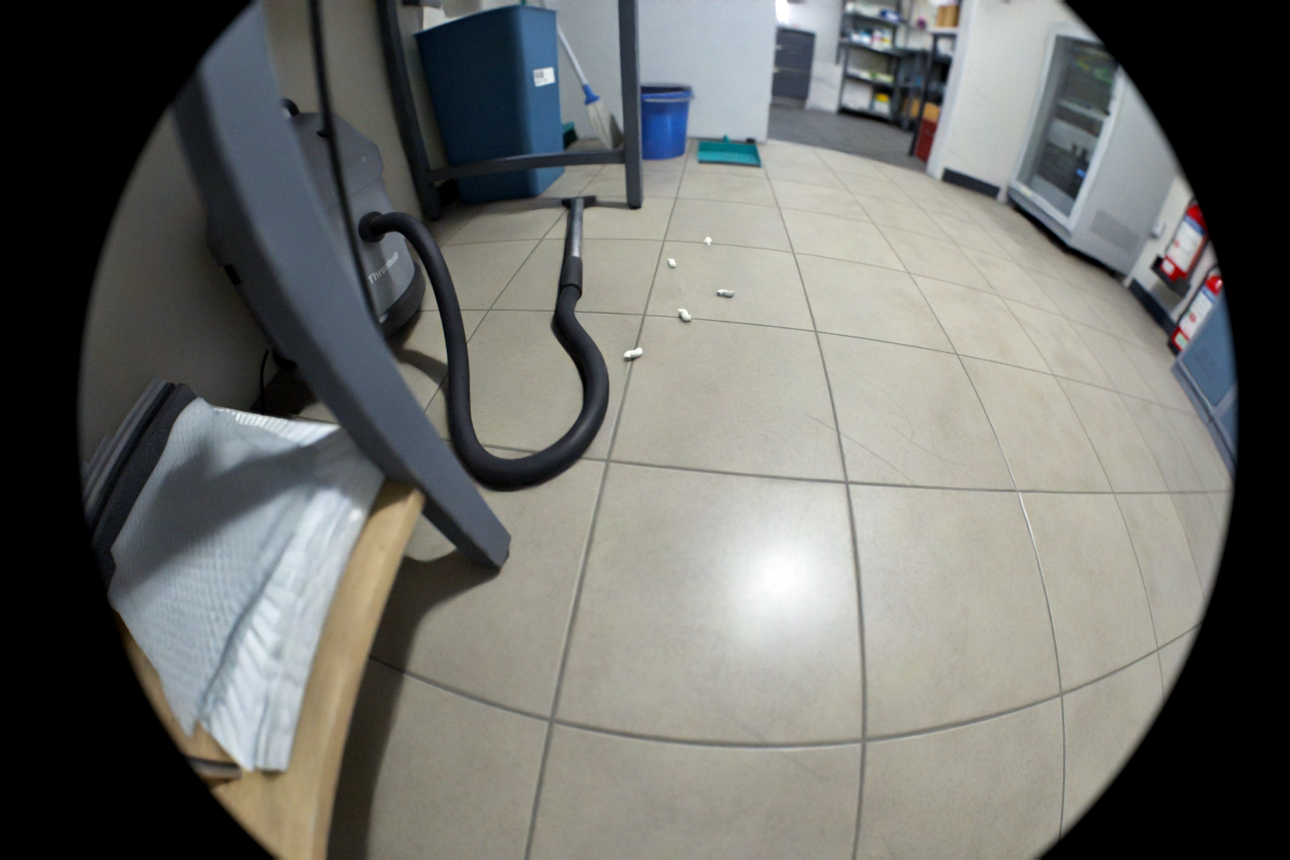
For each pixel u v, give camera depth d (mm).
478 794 245
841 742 277
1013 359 625
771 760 274
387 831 198
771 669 332
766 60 1280
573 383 576
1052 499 421
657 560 409
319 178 365
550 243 878
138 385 290
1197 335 502
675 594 385
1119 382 595
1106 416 523
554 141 1115
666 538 425
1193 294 587
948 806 208
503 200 1117
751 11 1110
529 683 323
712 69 1352
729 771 270
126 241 210
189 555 147
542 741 287
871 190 1234
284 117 92
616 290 732
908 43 2396
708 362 601
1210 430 458
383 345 200
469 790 247
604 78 1430
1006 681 281
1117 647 255
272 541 167
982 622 332
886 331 660
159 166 223
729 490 462
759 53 1259
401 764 252
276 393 585
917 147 1850
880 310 703
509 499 455
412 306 624
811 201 1084
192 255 361
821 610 366
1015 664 290
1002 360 621
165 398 239
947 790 220
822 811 234
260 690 119
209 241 313
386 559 222
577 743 288
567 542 422
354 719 272
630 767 275
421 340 657
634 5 580
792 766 268
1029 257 1014
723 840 225
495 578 392
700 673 333
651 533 429
